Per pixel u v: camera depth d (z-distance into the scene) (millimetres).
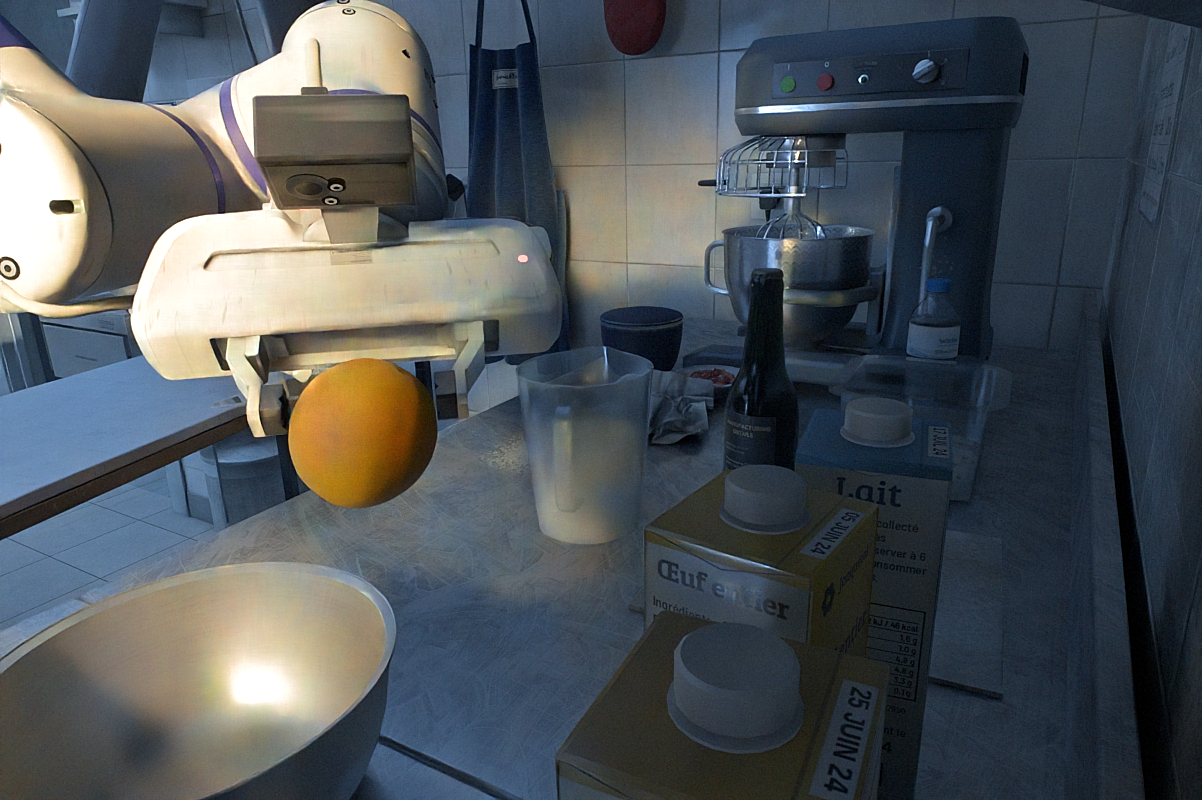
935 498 351
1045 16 1198
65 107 366
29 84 376
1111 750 307
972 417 982
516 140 1672
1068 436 911
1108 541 467
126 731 446
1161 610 371
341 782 365
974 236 1002
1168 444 421
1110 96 1185
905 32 969
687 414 962
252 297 373
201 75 2189
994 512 729
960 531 695
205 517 2795
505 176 1685
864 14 1321
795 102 1047
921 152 1006
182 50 2200
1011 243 1304
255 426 346
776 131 1076
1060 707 476
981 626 551
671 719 198
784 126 1067
